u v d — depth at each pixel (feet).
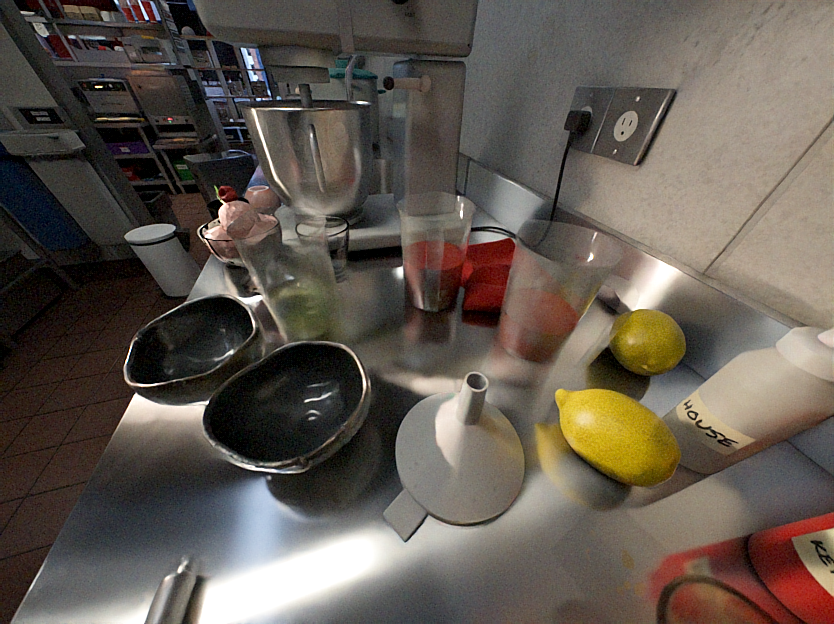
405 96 1.577
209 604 0.630
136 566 0.677
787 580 0.625
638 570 0.686
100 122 9.651
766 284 0.973
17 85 4.565
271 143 1.453
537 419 0.986
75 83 10.552
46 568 0.672
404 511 0.754
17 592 2.721
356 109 1.480
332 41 1.320
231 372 0.863
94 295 6.327
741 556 0.709
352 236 1.780
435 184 1.913
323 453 0.680
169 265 5.810
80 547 0.703
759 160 0.936
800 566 0.605
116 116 11.114
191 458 0.868
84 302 6.131
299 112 1.347
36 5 18.924
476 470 0.716
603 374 1.142
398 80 1.449
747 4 0.901
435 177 1.882
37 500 3.303
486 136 2.433
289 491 0.803
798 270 0.899
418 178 1.855
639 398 1.058
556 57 1.615
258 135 1.462
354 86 4.076
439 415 0.783
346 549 0.707
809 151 0.843
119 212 5.702
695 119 1.074
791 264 0.911
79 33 9.458
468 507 0.717
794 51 0.832
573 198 1.678
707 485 0.833
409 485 0.773
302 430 0.881
